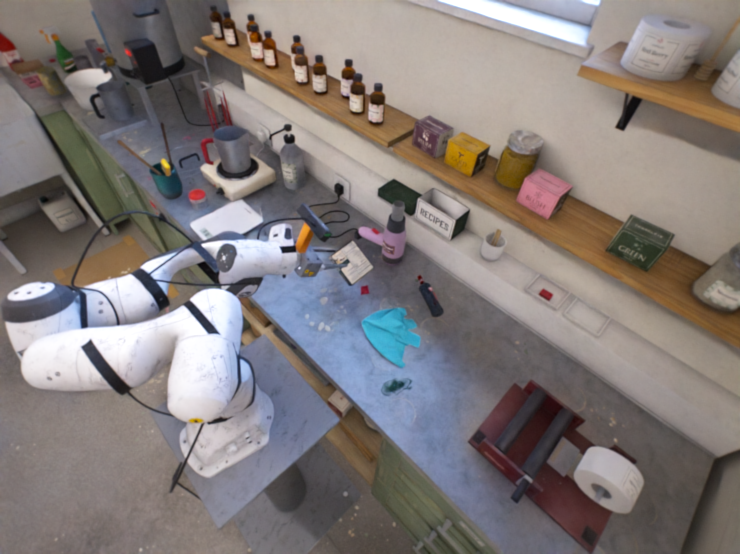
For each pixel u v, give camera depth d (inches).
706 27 23.90
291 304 47.81
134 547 60.03
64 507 63.10
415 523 50.97
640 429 39.33
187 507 63.71
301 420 38.03
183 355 25.67
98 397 74.98
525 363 43.70
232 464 35.17
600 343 40.27
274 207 59.46
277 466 35.28
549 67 33.77
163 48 67.25
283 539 60.91
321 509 63.73
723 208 30.21
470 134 43.11
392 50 44.64
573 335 42.15
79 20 92.17
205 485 34.08
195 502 64.21
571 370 43.34
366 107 48.65
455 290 50.17
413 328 46.11
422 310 47.93
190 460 35.01
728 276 27.85
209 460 34.02
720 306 29.25
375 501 65.24
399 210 45.88
